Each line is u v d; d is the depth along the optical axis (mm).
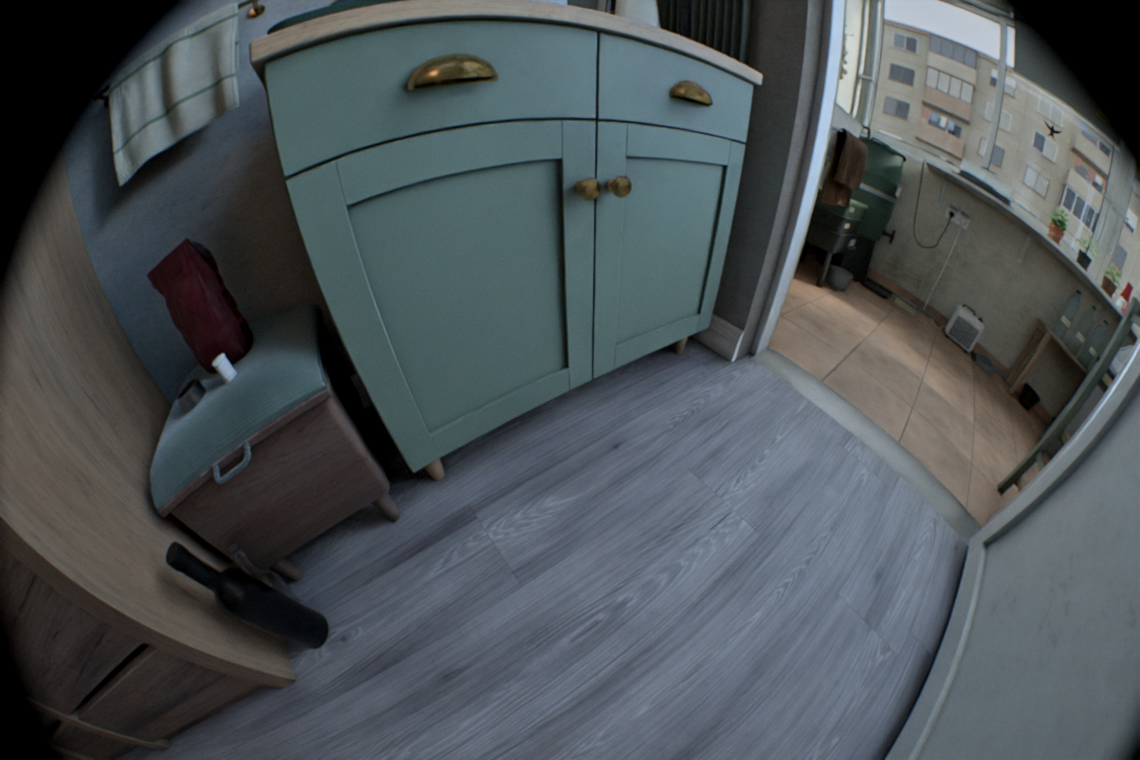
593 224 453
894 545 566
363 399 782
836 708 388
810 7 175
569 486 662
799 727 379
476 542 585
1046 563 224
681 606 520
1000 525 415
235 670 273
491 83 226
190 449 241
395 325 382
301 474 386
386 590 517
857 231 1373
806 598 516
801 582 535
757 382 875
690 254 633
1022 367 1003
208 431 255
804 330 1091
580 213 427
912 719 313
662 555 577
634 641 486
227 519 320
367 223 275
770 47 309
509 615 508
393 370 413
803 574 545
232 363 306
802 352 992
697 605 520
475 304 440
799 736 370
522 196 367
